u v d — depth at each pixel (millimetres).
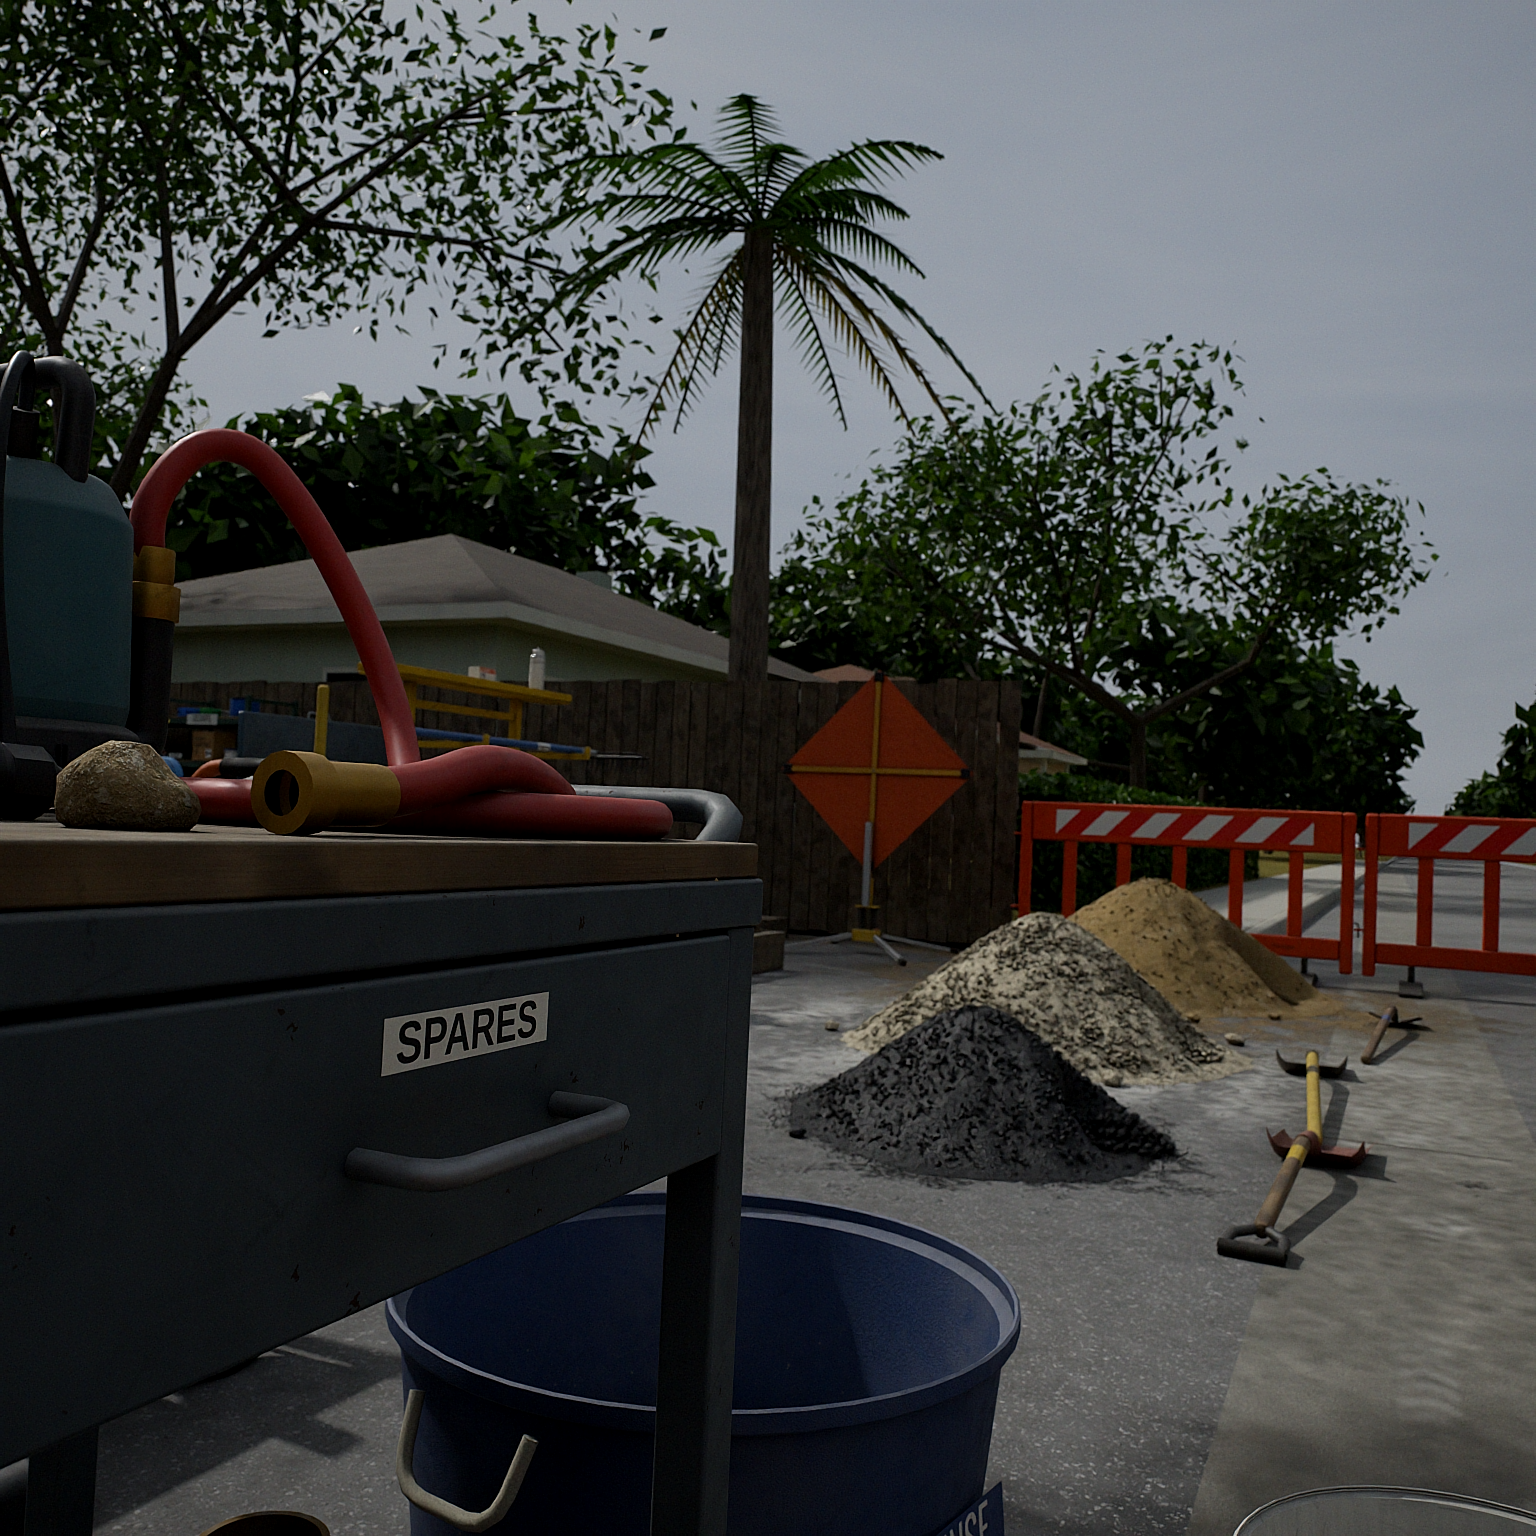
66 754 715
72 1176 365
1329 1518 935
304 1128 442
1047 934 5062
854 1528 988
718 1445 726
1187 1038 5017
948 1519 1058
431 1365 1024
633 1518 958
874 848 8483
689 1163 681
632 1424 942
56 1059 360
